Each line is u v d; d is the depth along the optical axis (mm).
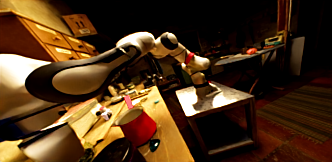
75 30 877
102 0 1242
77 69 137
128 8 1499
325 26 2042
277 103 1032
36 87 113
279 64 1354
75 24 869
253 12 2144
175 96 2035
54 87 118
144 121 235
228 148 643
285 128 757
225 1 2109
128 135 215
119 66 202
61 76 122
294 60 1392
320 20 2004
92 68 154
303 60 1978
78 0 1148
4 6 502
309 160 548
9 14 333
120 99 623
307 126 724
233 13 2612
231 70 2750
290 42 1331
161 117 315
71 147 153
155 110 375
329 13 1954
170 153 184
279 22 1191
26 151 131
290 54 1388
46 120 159
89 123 373
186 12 1976
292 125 762
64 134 158
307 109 862
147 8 1627
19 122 136
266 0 1941
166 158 177
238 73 2331
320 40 2166
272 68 1604
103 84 168
